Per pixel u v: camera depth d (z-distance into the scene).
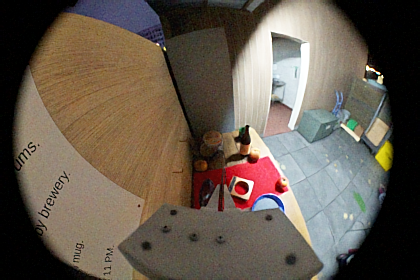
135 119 0.210
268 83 1.144
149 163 0.239
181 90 0.687
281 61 2.004
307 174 0.941
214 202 0.103
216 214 0.068
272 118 2.332
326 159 0.895
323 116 1.024
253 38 0.729
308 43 0.506
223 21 0.614
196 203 0.459
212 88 0.685
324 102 1.142
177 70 0.580
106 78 0.113
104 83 0.110
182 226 0.053
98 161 0.098
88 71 0.068
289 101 2.408
